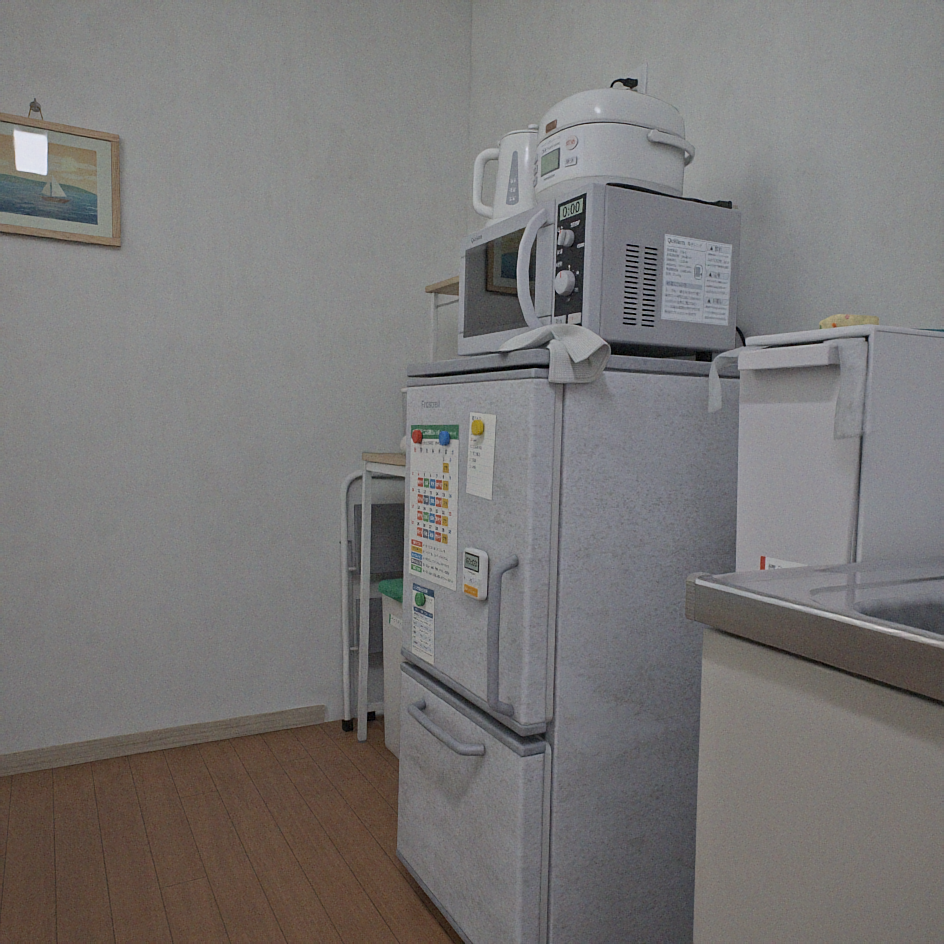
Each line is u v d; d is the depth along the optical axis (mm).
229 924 1536
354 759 2275
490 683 1242
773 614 721
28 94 2075
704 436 1375
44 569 2156
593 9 2059
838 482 1018
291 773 2178
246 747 2343
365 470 2339
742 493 1156
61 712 2198
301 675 2503
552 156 1400
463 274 1641
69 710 2207
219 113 2288
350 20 2446
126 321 2209
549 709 1270
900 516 1037
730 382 1395
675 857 1404
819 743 699
